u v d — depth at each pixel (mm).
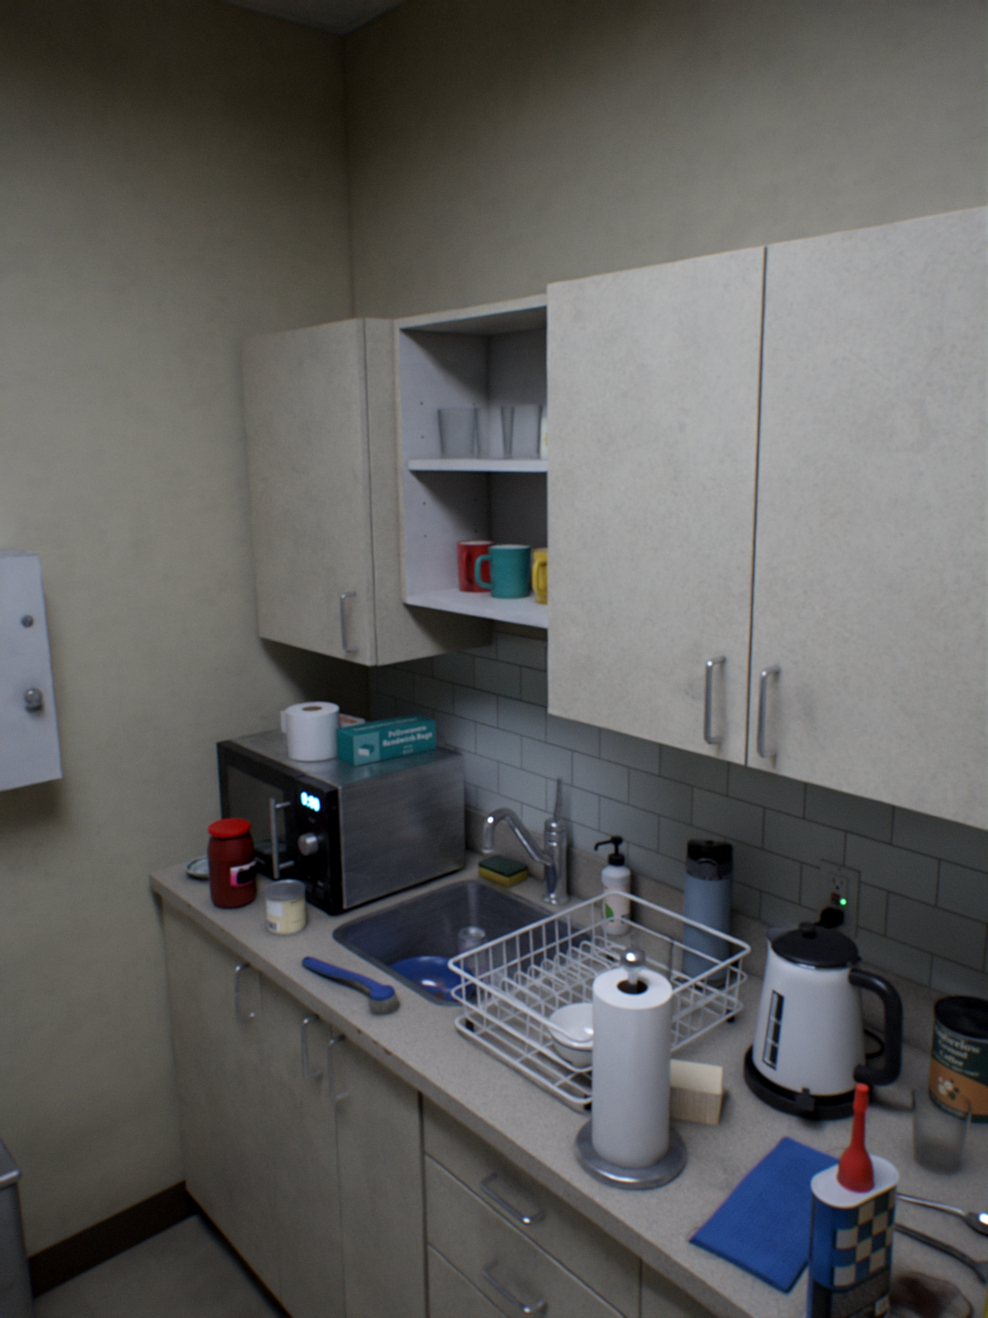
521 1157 1377
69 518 2085
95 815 2209
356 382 1927
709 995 1702
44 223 1976
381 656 2045
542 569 1876
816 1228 1056
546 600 1885
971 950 1509
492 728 2274
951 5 1346
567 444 1539
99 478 2113
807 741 1298
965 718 1140
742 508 1322
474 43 2016
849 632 1232
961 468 1105
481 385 2087
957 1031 1387
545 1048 1555
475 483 2113
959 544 1118
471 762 2348
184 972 2263
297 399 2091
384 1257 1757
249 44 2189
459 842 2231
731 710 1380
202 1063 2259
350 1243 1845
